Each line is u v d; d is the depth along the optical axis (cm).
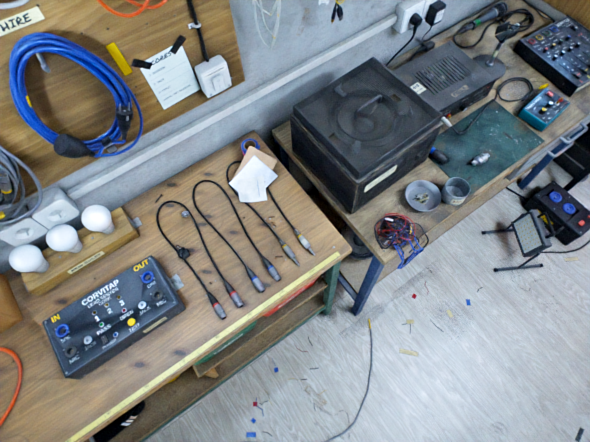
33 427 93.0
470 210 186.6
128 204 118.4
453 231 203.8
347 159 102.7
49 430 92.7
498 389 171.1
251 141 123.1
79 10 70.7
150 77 89.5
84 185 102.6
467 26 151.6
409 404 169.4
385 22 126.4
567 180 215.1
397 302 188.6
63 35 72.2
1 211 86.2
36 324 103.5
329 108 114.6
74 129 88.0
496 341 179.7
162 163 116.0
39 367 98.8
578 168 209.2
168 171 120.3
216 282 107.2
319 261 109.1
